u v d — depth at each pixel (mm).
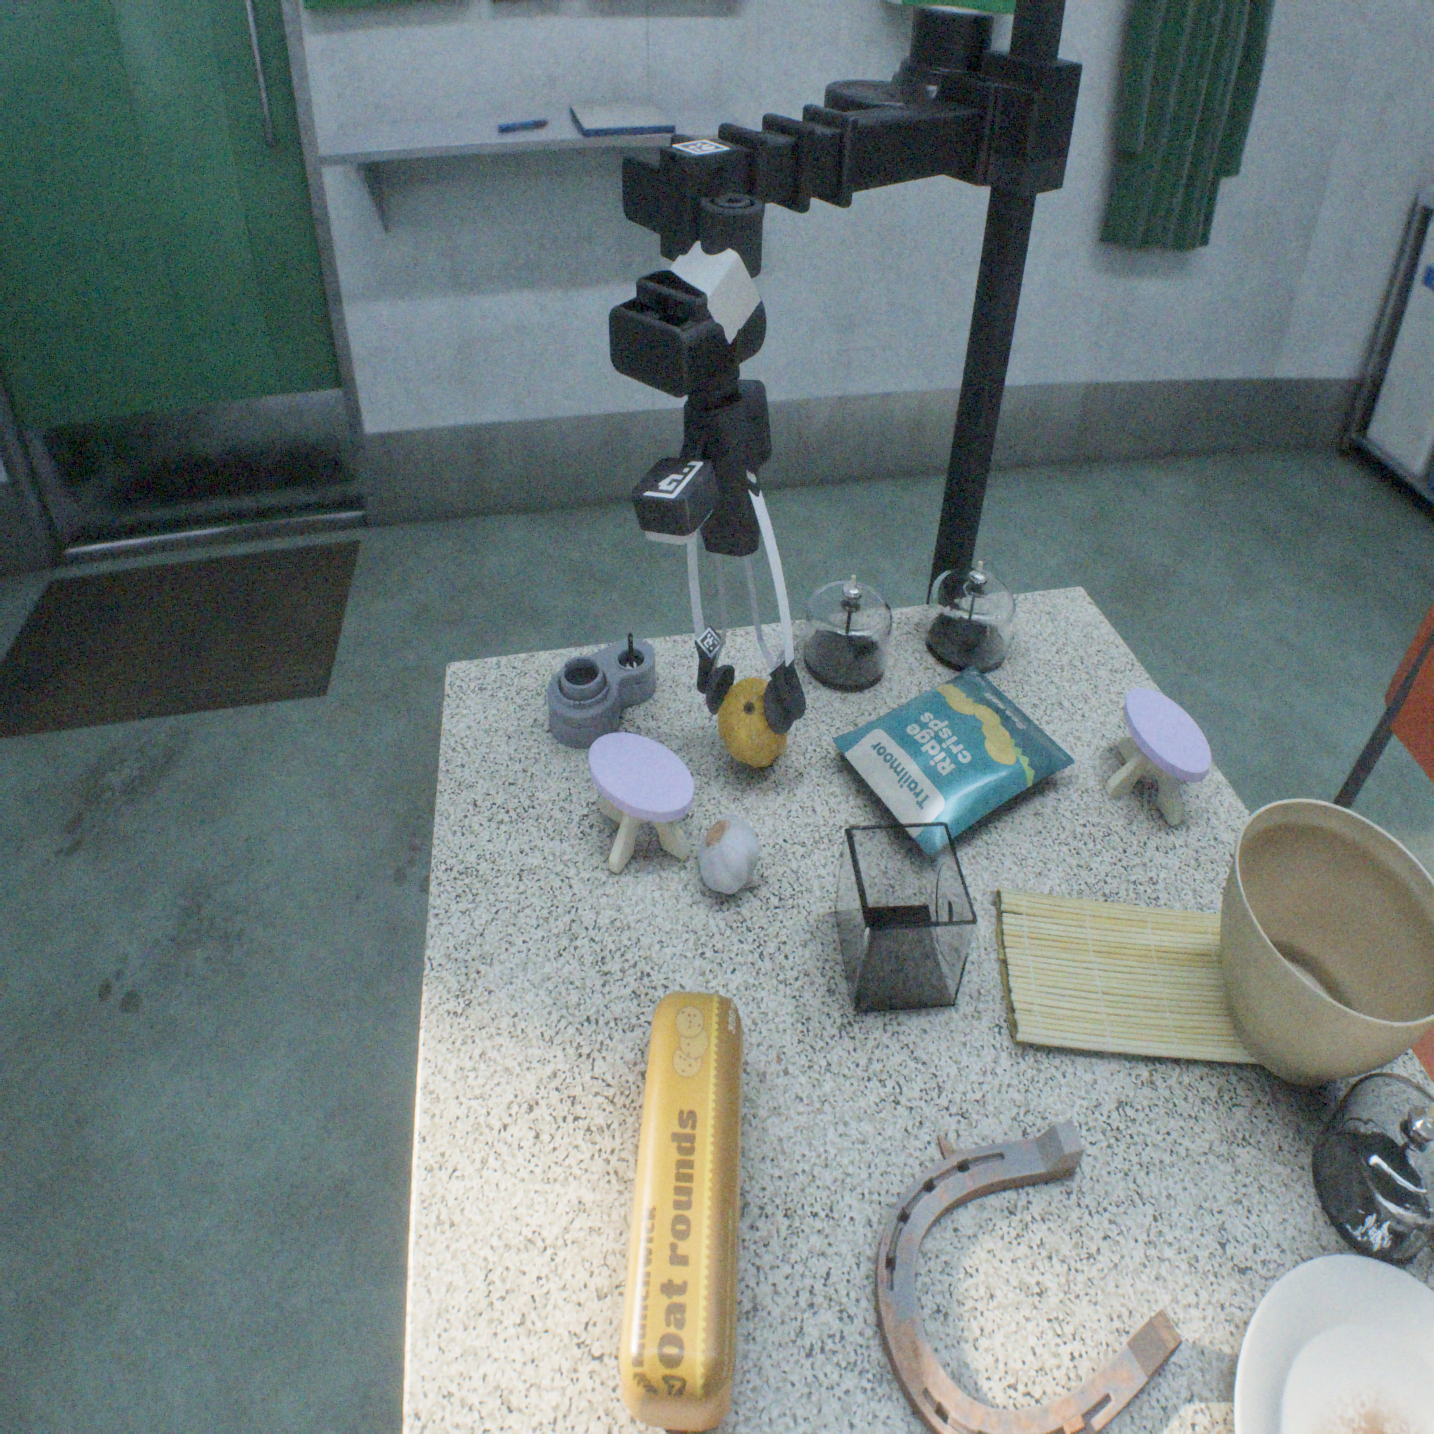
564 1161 532
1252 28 2200
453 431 2428
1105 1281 486
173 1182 1223
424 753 1881
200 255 2106
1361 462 3085
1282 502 2817
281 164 2050
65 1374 1017
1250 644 2247
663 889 679
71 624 2157
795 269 2409
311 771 1832
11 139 1848
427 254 2184
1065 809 750
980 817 711
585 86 2070
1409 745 997
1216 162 2399
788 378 2567
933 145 760
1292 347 2880
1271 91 2400
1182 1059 586
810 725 816
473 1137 540
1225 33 2194
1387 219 2693
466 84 2009
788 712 709
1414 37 2373
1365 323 2891
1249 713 2050
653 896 675
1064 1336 466
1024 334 2654
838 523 2604
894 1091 570
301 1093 1340
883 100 798
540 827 720
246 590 2281
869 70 2183
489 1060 577
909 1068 582
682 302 554
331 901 1602
